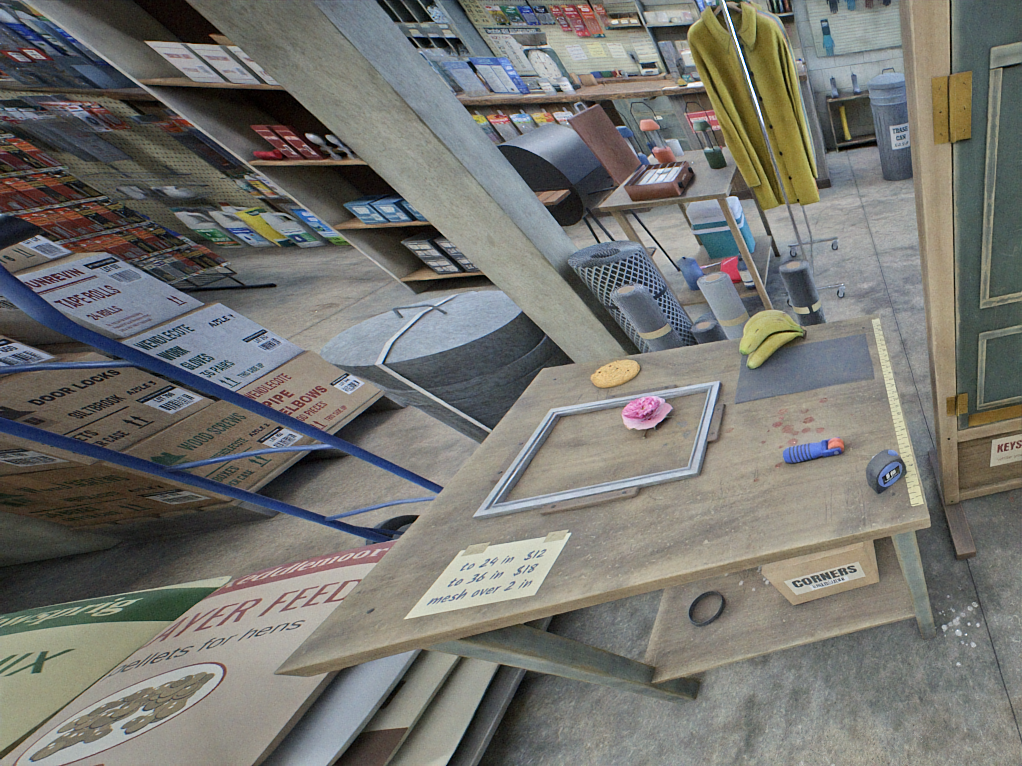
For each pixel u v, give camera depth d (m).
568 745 1.248
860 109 5.938
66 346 1.794
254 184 4.130
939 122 0.684
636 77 5.162
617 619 1.486
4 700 0.988
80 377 1.729
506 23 4.951
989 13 0.613
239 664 0.951
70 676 1.026
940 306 0.935
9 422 1.125
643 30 5.106
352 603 0.661
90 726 0.903
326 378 2.233
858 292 3.053
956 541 1.506
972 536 1.568
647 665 1.105
